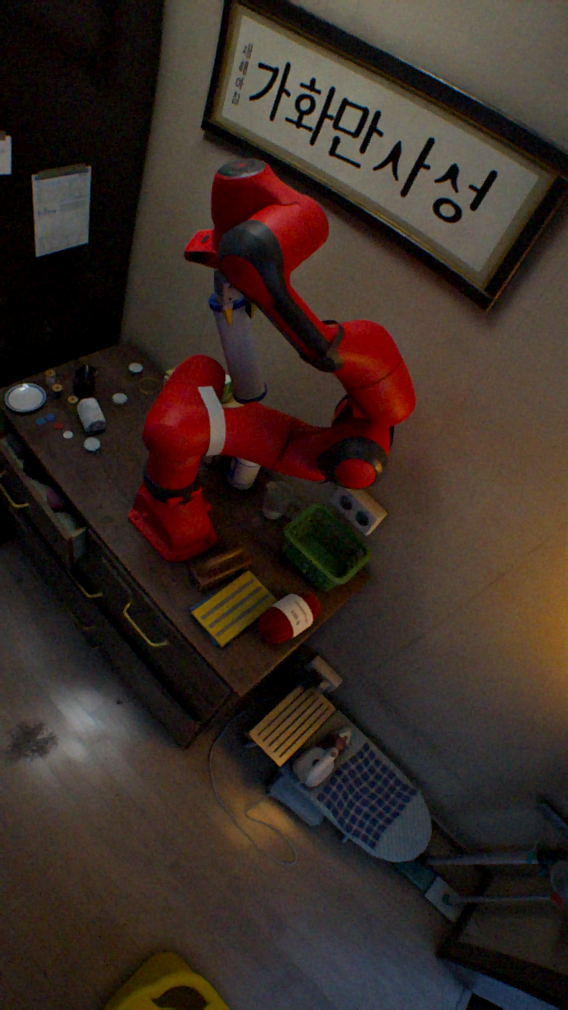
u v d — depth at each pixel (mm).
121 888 1322
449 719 1347
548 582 932
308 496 1301
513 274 691
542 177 587
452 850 1684
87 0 742
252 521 1256
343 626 1474
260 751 1722
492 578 1026
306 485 1286
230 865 1462
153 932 1274
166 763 1600
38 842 1322
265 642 1086
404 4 591
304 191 866
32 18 712
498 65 559
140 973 1140
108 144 970
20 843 1302
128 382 1396
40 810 1379
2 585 1755
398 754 1625
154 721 1670
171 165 1038
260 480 1338
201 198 1036
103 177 1031
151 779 1553
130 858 1384
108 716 1628
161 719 1571
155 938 1265
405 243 776
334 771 1553
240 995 1237
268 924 1378
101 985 1160
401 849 1453
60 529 1100
